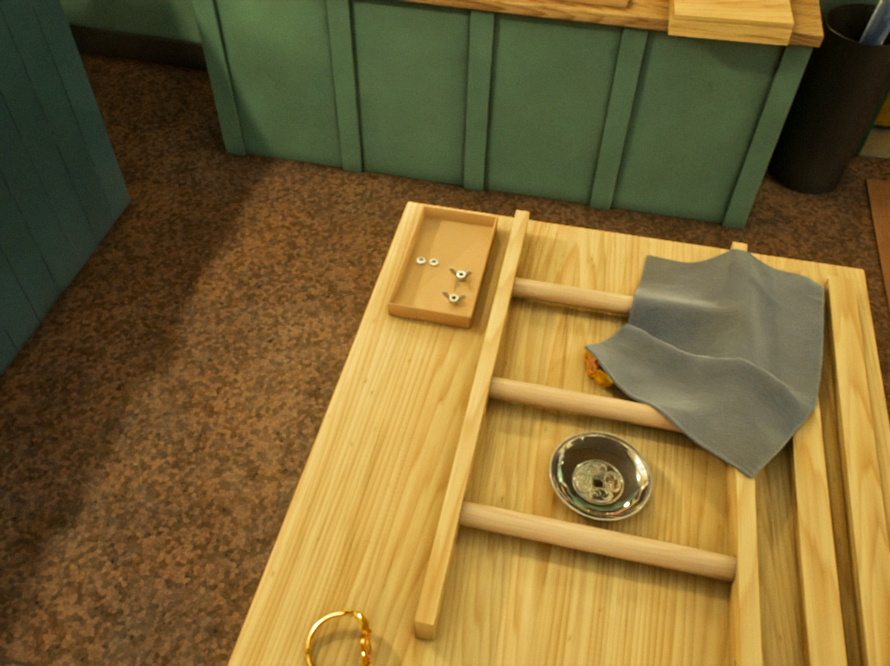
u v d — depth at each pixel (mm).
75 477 1836
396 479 913
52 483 1825
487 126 2340
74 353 2070
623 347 1024
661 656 789
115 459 1867
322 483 909
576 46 2112
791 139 2437
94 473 1842
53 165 2077
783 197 2495
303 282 2241
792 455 923
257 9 2236
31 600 1652
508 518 849
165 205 2447
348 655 786
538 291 1070
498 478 915
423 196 2486
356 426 959
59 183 2112
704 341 1023
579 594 828
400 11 2148
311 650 789
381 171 2547
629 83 2141
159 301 2190
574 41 2103
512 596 826
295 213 2429
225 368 2042
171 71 2922
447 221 1194
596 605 821
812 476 900
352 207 2450
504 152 2395
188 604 1647
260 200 2467
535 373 1014
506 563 849
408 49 2222
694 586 835
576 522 880
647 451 940
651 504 896
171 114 2751
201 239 2351
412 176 2534
